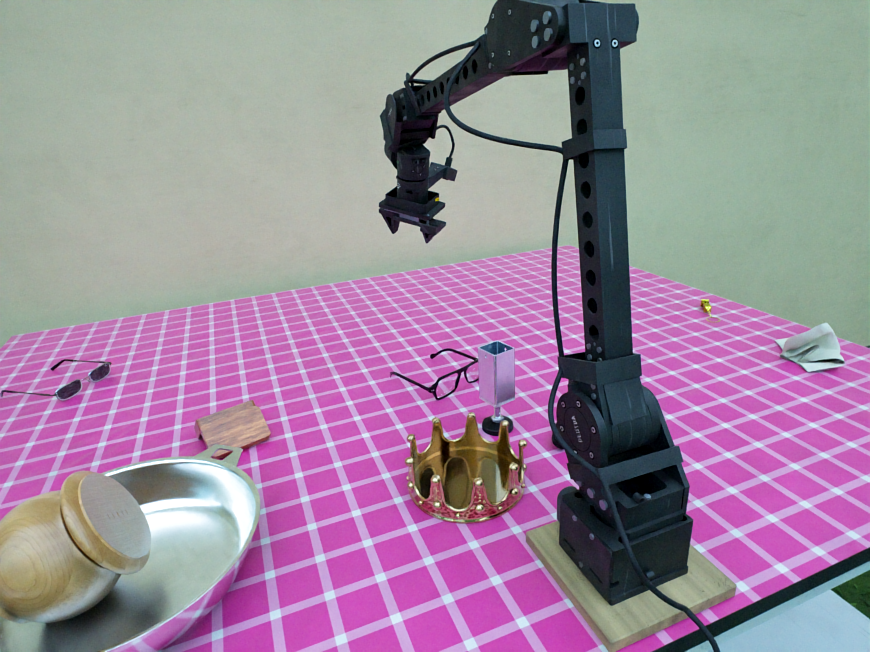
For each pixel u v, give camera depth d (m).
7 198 1.321
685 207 2.067
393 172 1.631
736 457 0.746
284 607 0.559
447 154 1.672
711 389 0.919
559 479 0.723
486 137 0.527
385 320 1.305
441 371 1.037
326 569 0.603
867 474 0.699
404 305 1.397
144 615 0.549
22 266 1.378
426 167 0.951
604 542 0.510
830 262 2.465
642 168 1.940
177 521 0.675
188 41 1.345
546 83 1.709
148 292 1.502
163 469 0.703
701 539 0.613
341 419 0.895
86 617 0.550
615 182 0.487
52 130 1.308
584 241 0.511
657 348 1.079
